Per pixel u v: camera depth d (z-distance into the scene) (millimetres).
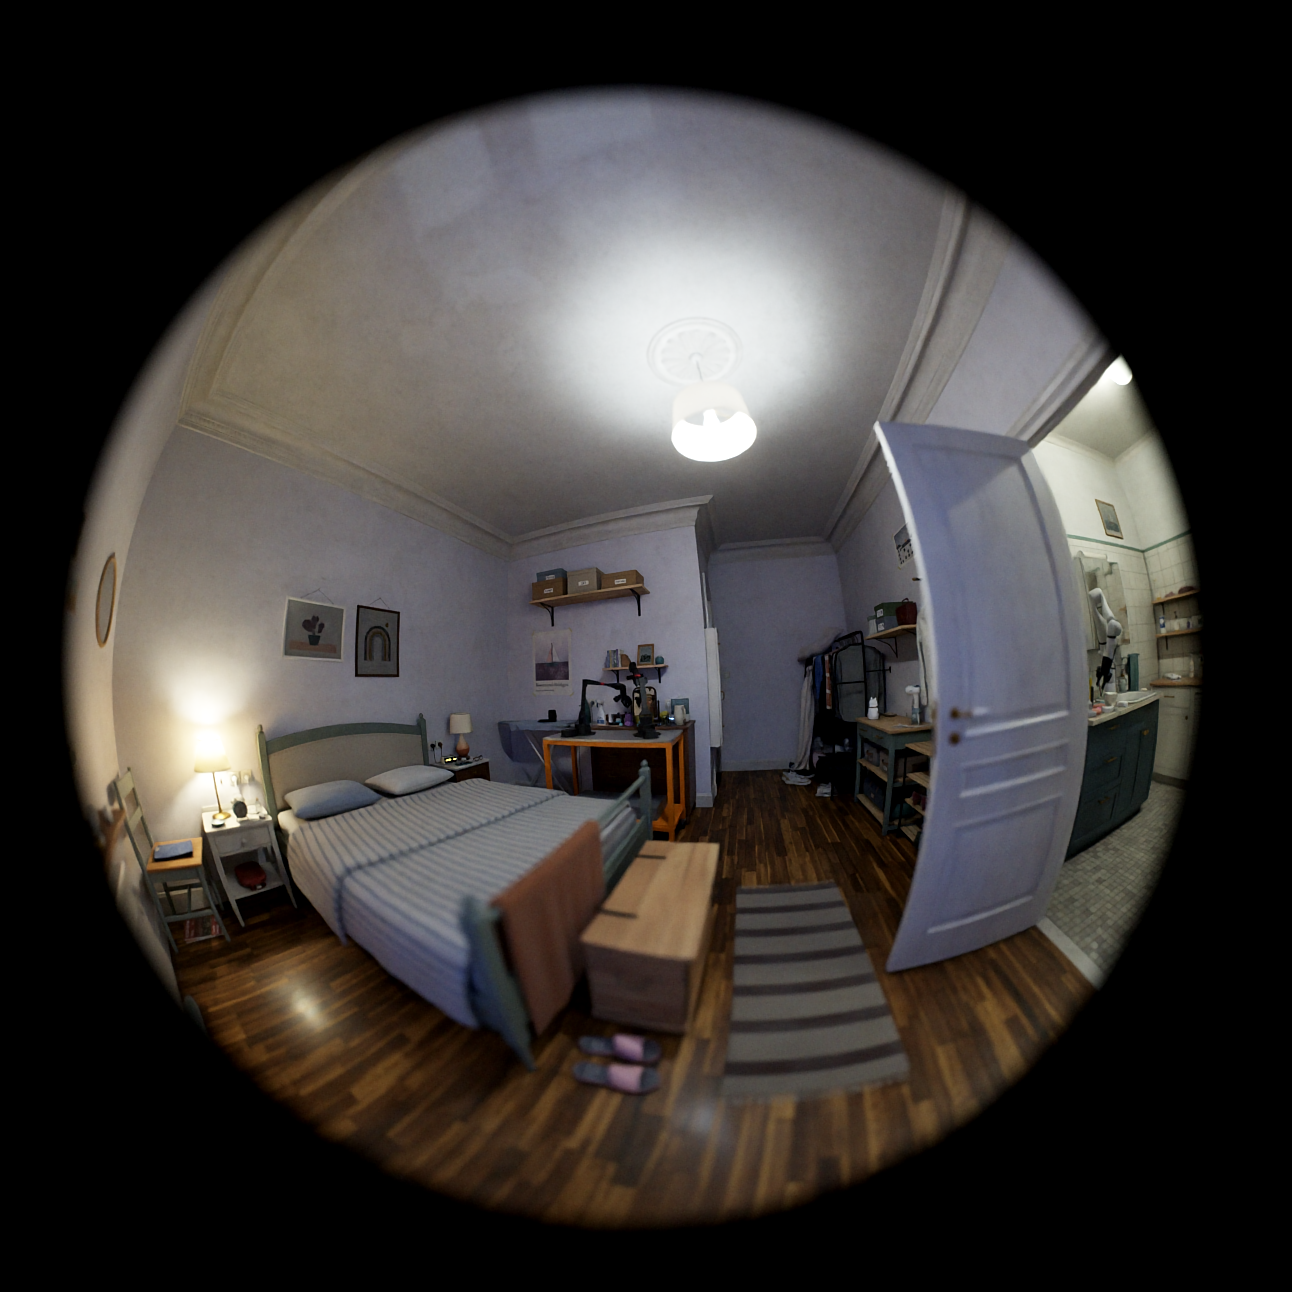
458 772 2486
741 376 1485
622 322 1132
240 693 1096
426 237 442
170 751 570
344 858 874
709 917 1292
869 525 2683
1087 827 524
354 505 1897
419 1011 649
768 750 4118
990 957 467
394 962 631
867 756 2447
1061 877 517
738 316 1057
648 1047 628
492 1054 546
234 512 965
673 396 1696
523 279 808
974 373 686
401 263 517
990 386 629
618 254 736
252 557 1153
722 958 1084
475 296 837
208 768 717
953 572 774
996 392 612
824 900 1336
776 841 2149
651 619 3325
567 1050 618
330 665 1773
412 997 709
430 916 716
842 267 616
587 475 2569
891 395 1332
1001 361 473
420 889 846
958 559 761
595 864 1124
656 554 3342
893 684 2553
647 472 2574
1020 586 654
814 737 3938
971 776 715
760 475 2573
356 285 511
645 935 837
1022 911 487
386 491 2140
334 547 1775
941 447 757
